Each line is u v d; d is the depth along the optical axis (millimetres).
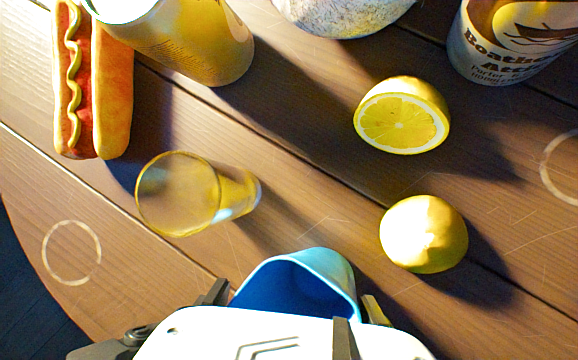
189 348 111
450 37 235
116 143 299
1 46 373
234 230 304
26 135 363
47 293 1665
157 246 323
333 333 126
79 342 1616
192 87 316
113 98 296
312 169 288
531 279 247
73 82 291
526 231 249
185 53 228
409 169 269
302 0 213
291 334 125
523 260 249
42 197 357
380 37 276
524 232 249
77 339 1619
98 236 339
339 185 282
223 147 308
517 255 250
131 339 145
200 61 244
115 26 198
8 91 369
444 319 261
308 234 288
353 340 127
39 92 359
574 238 241
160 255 322
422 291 265
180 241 317
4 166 370
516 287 251
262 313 140
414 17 270
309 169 288
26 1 365
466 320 257
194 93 316
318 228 286
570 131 243
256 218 299
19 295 1707
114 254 334
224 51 250
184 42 217
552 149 245
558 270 243
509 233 251
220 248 307
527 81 250
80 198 345
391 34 274
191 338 117
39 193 358
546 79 247
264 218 297
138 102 330
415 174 268
